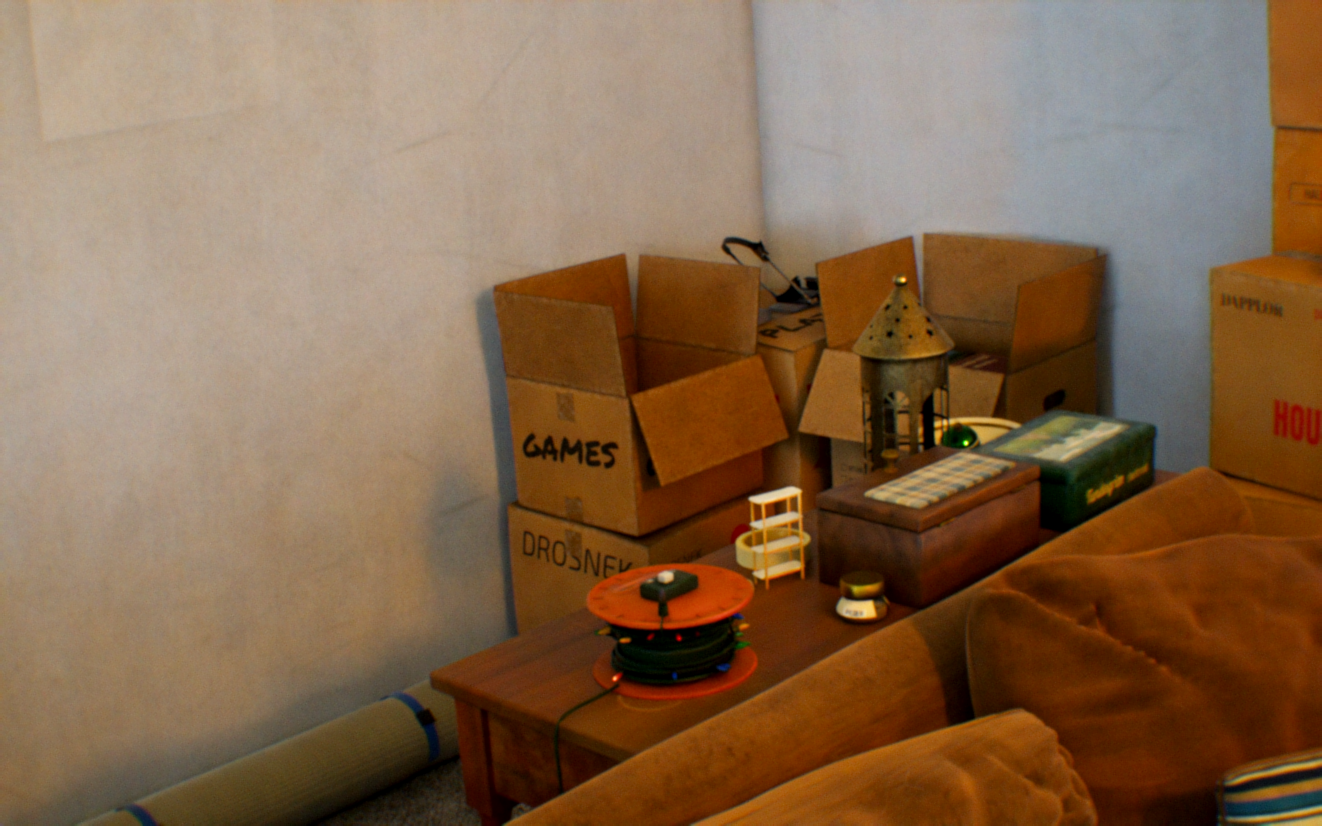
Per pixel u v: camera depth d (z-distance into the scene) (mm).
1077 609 1774
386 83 3420
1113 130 3543
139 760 3192
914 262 3859
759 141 4226
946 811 1495
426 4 3464
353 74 3361
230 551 3292
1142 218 3541
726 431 3518
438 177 3544
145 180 3065
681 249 4078
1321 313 2393
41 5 2868
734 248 4208
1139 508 2171
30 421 2957
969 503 2117
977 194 3821
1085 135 3593
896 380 2326
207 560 3257
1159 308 3559
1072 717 1695
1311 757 1587
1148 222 3533
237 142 3193
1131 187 3543
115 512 3102
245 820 3098
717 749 1610
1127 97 3501
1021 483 2191
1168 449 3614
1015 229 3771
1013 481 2178
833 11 3985
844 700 1720
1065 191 3659
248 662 3350
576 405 3491
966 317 3808
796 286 3917
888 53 3904
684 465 3423
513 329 3560
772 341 3721
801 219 4193
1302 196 2790
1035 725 1612
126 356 3082
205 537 3248
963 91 3785
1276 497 2489
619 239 3931
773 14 4111
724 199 4162
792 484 3729
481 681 1970
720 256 4176
